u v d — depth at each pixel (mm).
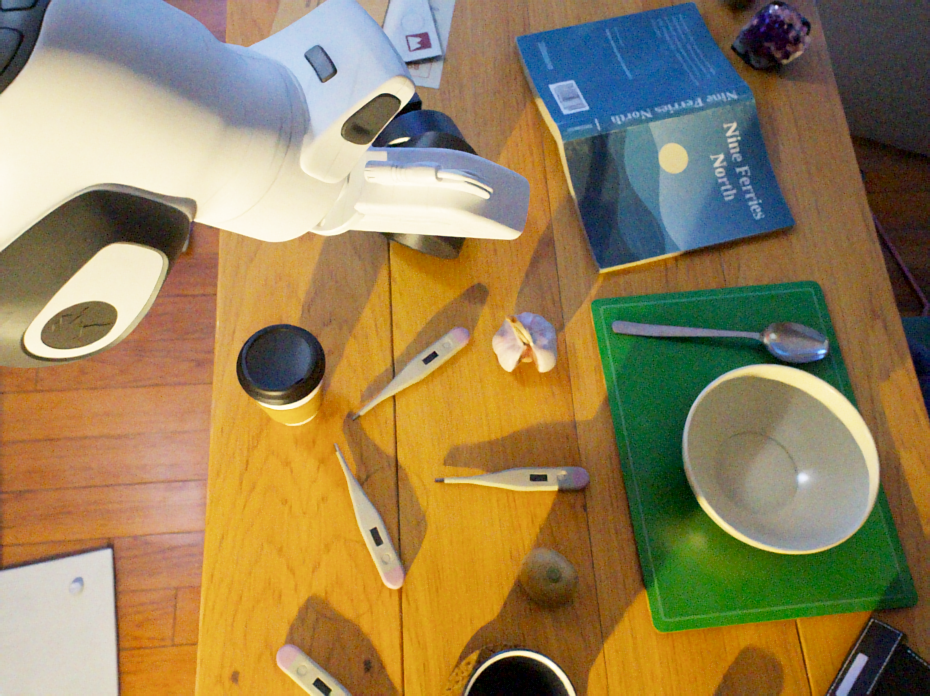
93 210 378
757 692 719
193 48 385
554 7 976
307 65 451
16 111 337
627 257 852
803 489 764
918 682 717
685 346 823
